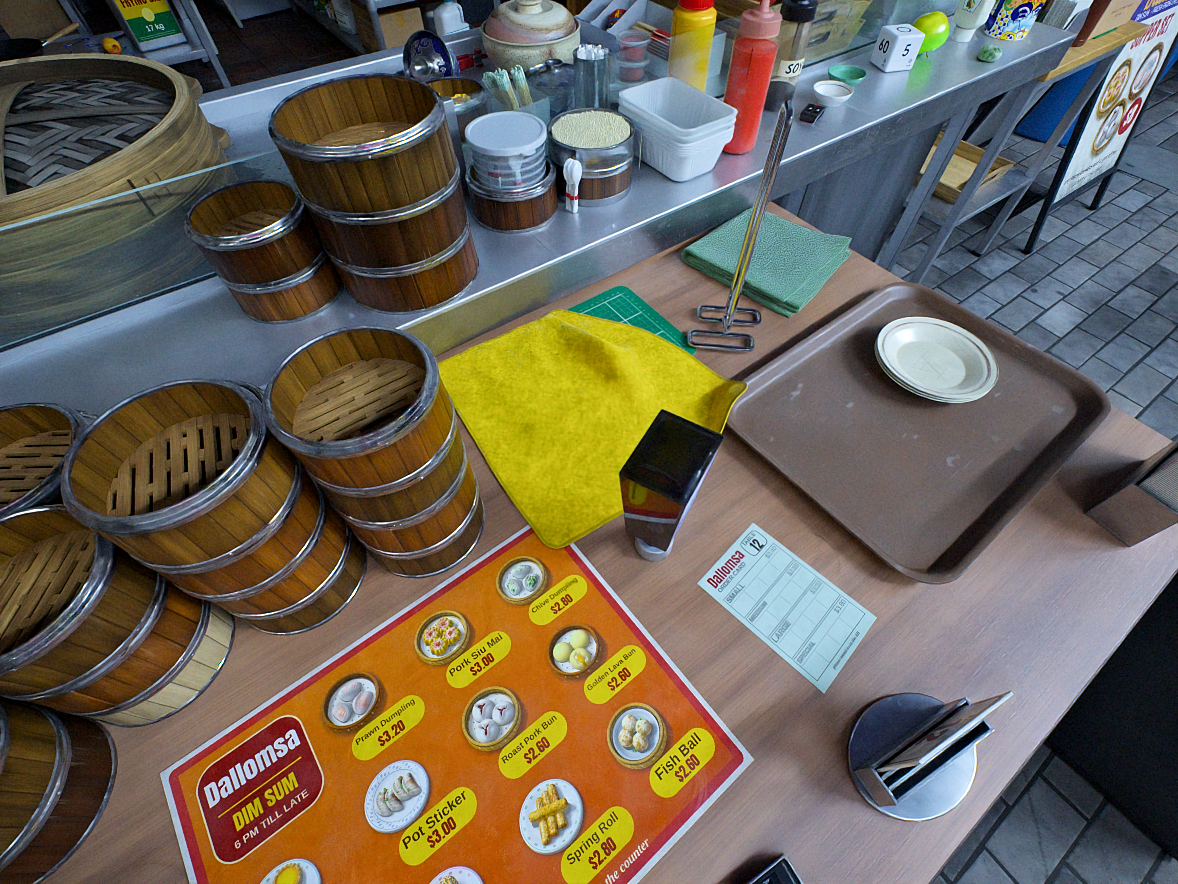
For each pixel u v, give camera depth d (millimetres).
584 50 878
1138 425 680
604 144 769
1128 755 993
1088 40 1463
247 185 652
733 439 669
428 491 461
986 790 454
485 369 731
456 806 447
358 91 627
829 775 461
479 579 562
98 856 429
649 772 461
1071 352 1834
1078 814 1079
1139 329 1900
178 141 685
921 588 557
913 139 1490
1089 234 2235
